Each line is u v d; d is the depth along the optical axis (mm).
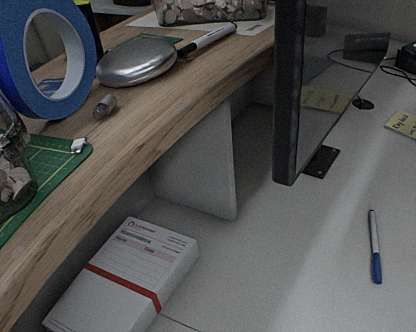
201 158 527
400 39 1098
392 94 857
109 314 488
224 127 464
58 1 278
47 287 488
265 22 482
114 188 307
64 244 278
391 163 700
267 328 520
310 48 309
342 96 480
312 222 614
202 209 620
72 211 272
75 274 536
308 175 672
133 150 307
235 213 609
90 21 349
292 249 586
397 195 653
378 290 551
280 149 400
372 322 526
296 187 655
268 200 638
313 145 449
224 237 597
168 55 363
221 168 528
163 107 340
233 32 456
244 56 405
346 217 621
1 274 240
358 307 537
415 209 637
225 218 615
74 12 295
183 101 345
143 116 333
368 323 525
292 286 553
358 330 519
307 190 652
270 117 772
